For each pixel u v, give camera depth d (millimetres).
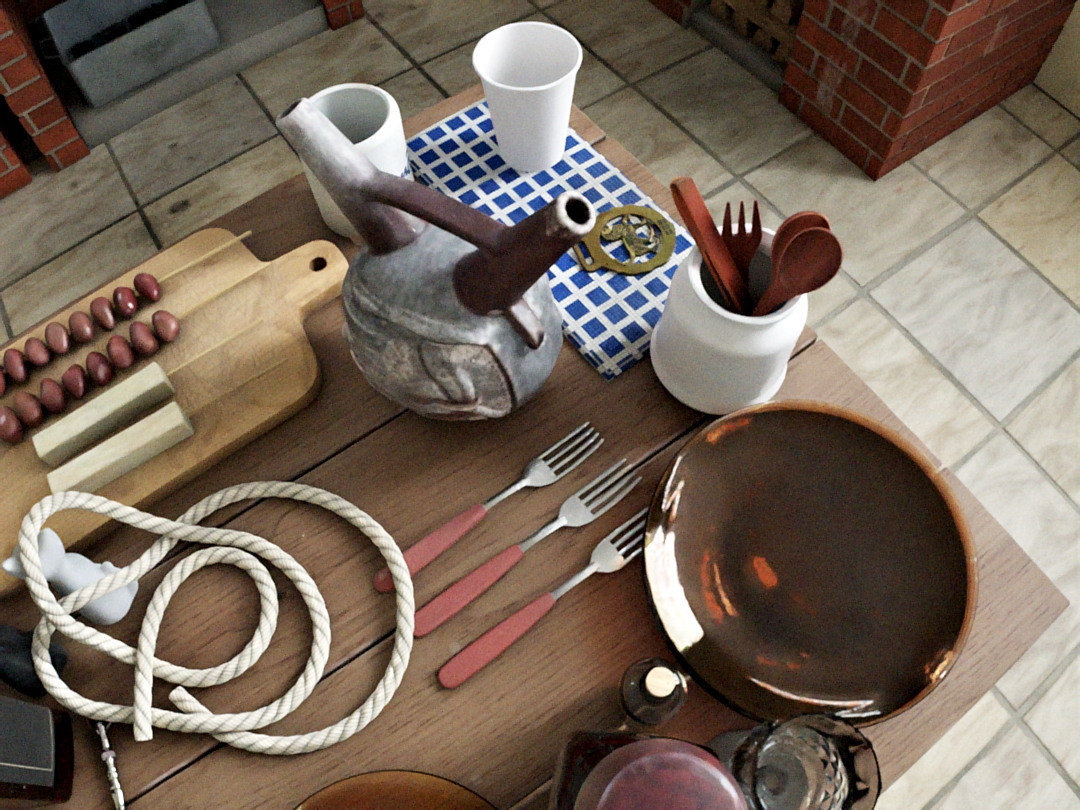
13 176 1737
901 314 1531
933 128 1660
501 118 652
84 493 500
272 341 615
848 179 1700
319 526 561
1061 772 1122
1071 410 1420
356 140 678
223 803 473
